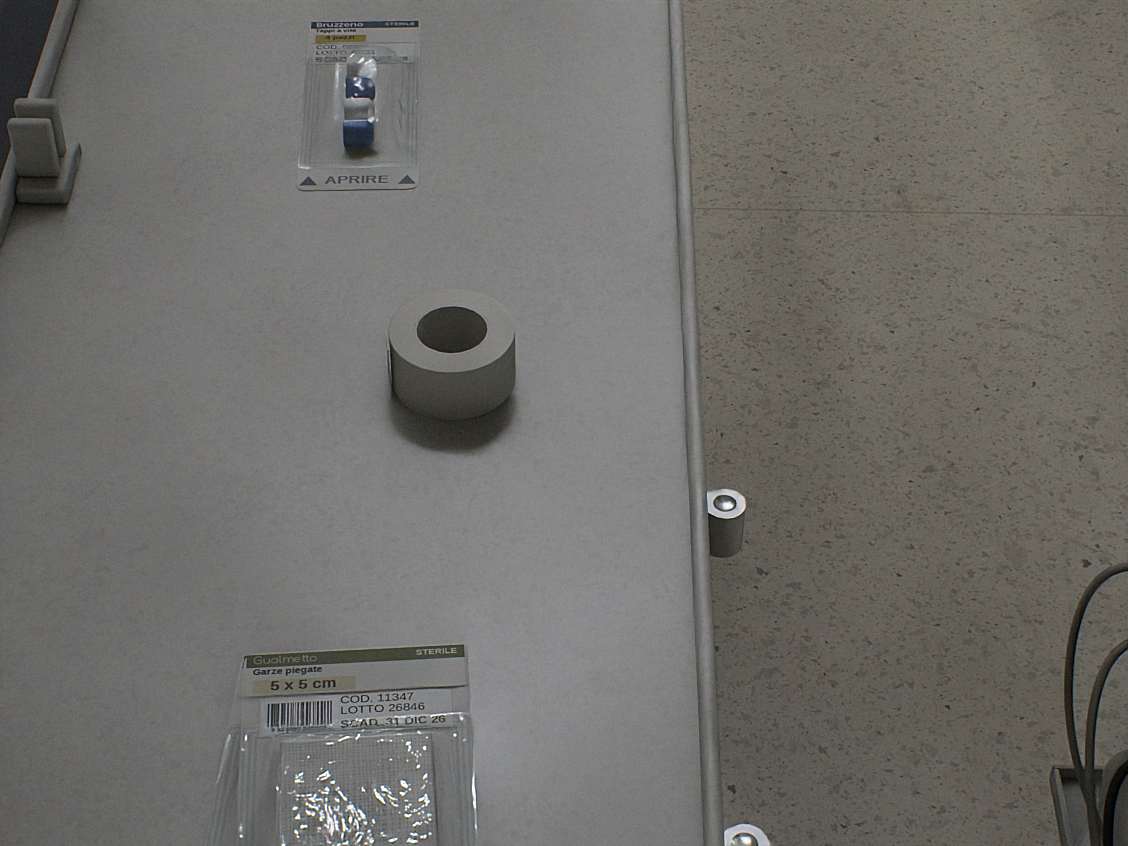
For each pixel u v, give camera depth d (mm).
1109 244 3186
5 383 812
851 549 2736
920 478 2829
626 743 695
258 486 775
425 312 807
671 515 768
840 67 3504
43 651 719
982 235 3197
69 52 969
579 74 963
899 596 2680
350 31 983
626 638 726
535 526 763
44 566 746
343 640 724
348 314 843
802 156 3330
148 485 775
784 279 3117
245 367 821
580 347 832
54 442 790
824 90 3457
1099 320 3062
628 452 790
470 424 800
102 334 833
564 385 816
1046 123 3402
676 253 873
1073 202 3257
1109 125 3401
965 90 3463
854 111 3417
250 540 756
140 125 931
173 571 745
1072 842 1486
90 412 802
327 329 837
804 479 2825
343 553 752
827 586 2690
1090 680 2588
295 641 723
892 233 3197
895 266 3142
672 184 906
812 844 2412
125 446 789
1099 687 1112
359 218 887
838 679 2584
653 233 882
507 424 800
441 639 725
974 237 3193
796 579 2698
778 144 3351
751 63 3508
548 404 808
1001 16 3619
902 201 3252
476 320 811
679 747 694
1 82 1939
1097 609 2670
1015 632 2641
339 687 693
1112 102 3446
